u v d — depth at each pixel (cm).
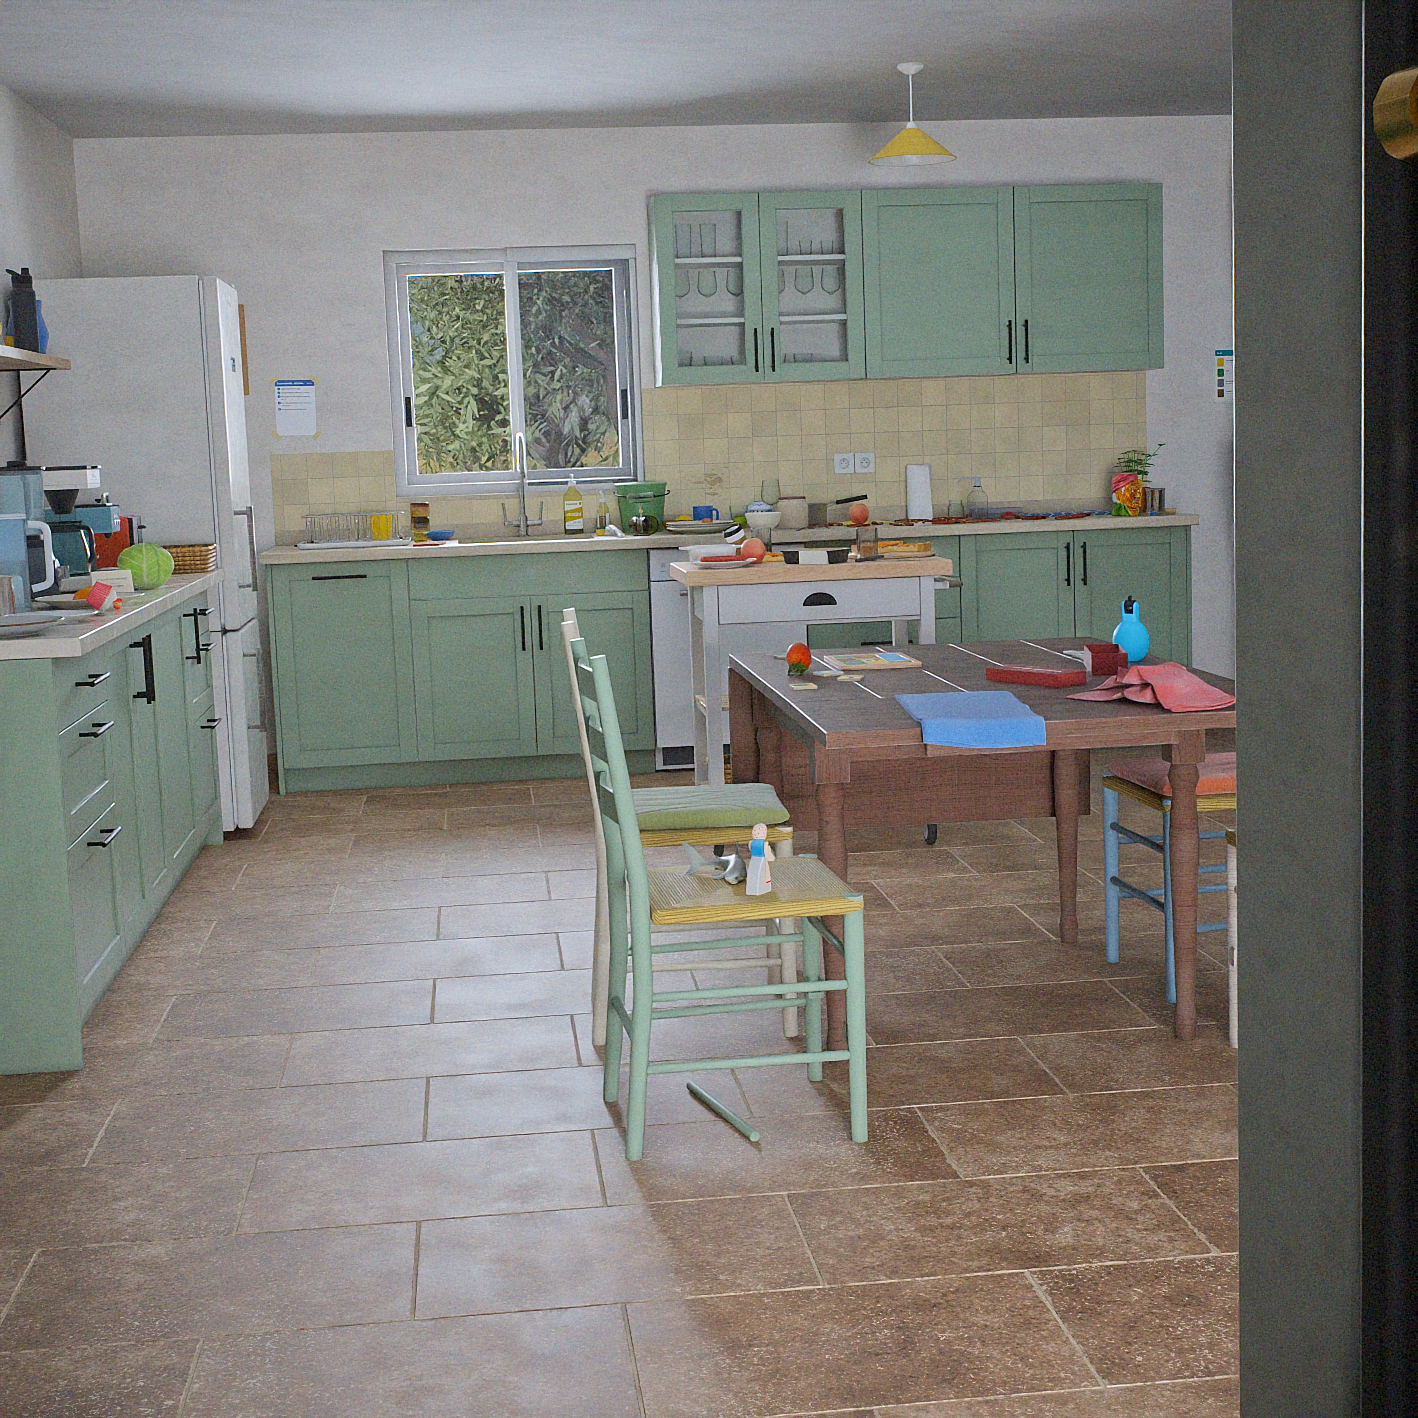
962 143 853.3
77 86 701.9
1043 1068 422.2
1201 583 886.9
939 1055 433.5
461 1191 364.4
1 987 441.8
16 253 700.4
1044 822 685.2
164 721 584.7
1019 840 656.7
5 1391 292.3
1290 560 32.0
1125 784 485.4
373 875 639.3
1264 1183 34.1
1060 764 517.5
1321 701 31.3
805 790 521.3
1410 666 27.8
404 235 832.7
